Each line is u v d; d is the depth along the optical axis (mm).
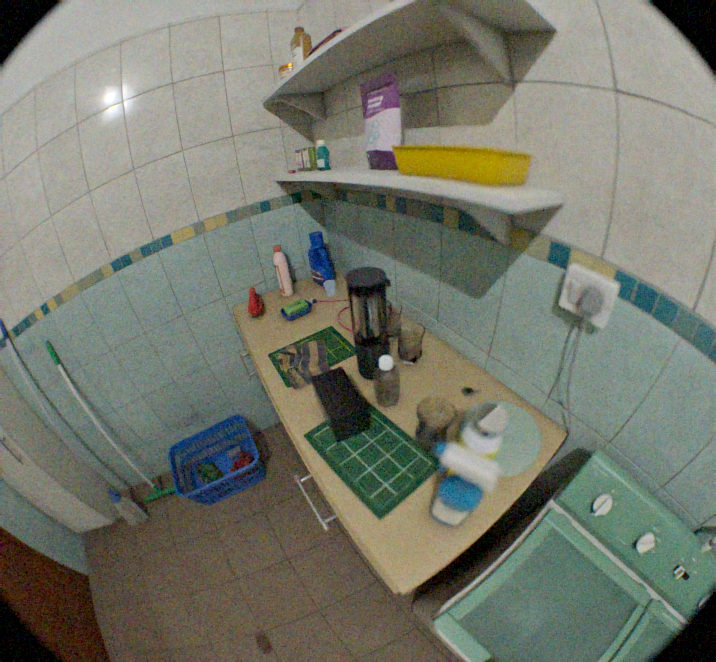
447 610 307
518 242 493
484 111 399
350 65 510
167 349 1089
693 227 158
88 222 654
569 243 391
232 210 988
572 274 385
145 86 517
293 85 633
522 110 333
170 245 909
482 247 584
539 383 570
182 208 869
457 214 604
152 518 1093
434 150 375
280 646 611
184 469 1294
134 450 1172
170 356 1111
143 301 936
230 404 1423
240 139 852
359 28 292
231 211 988
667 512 204
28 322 595
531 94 297
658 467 280
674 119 99
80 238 657
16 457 447
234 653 538
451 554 371
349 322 978
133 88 492
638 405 334
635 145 192
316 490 1303
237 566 942
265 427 1645
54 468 684
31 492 538
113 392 991
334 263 1337
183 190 837
